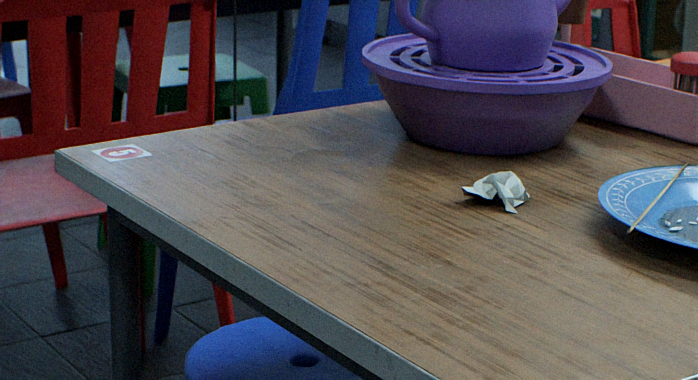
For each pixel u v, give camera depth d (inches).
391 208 46.38
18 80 188.50
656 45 167.76
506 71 52.25
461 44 51.65
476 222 45.36
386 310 38.23
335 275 40.53
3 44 169.38
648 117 56.38
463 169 50.86
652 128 56.43
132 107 80.30
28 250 126.23
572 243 43.85
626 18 82.55
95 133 79.86
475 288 39.97
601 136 56.02
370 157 51.88
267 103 116.40
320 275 40.50
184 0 78.30
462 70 52.30
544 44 52.35
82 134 79.40
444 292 39.60
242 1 91.31
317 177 49.33
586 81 50.98
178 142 53.07
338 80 191.67
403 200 47.22
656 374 35.01
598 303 39.27
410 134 54.09
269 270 40.74
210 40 81.06
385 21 196.89
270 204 46.37
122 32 220.22
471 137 51.93
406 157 52.04
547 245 43.58
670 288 40.57
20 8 72.82
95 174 49.16
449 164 51.39
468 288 39.95
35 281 119.42
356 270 40.96
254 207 46.04
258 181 48.70
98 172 49.26
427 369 34.81
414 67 52.47
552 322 37.87
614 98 57.33
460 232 44.40
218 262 42.61
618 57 61.07
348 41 87.50
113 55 77.56
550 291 39.97
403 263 41.63
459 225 45.02
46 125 77.78
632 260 42.64
